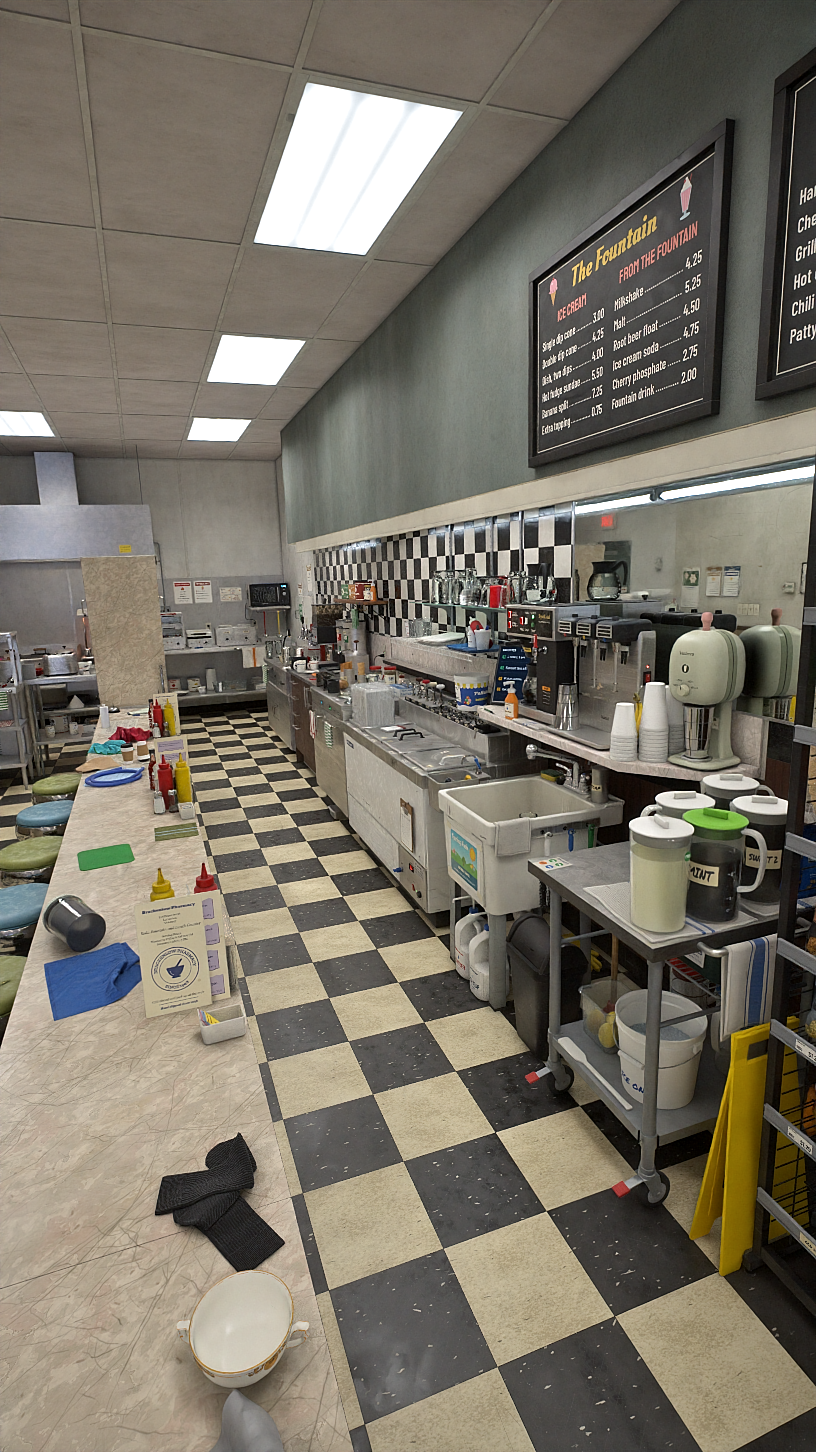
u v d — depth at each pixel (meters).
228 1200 1.107
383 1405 1.519
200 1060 1.465
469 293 3.266
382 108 2.361
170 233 3.154
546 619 2.934
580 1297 1.729
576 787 3.034
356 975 3.155
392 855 3.898
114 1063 1.465
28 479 8.431
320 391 5.848
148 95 2.256
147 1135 1.271
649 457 2.254
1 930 2.875
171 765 3.295
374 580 5.905
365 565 6.097
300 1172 2.121
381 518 4.739
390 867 3.974
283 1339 0.866
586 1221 1.929
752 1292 1.727
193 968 1.638
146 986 1.607
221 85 2.222
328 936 3.506
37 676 6.676
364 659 5.644
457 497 3.606
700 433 2.045
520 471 3.002
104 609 5.301
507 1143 2.201
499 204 2.943
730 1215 1.756
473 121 2.435
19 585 8.592
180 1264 1.029
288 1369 0.887
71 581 8.771
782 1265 1.702
